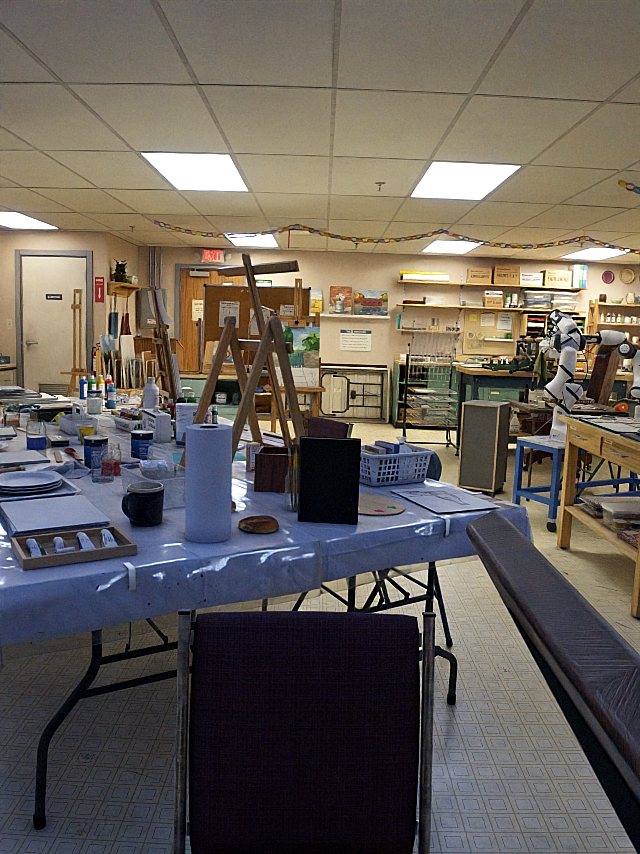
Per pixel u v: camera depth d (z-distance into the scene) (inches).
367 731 40.81
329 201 225.16
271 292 294.28
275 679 40.70
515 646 110.08
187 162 177.01
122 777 74.24
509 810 70.88
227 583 63.35
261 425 353.78
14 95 124.96
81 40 99.88
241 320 295.90
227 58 106.38
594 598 131.44
